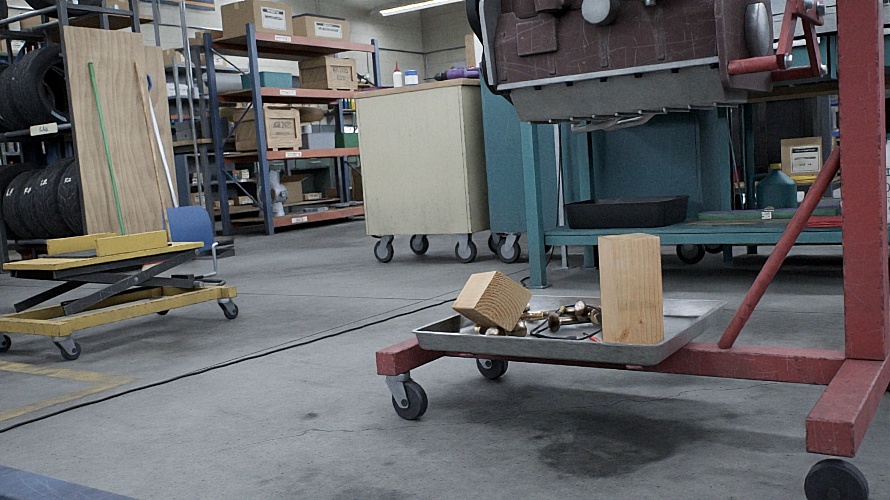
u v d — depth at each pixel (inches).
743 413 64.82
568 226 140.29
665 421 64.32
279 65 472.95
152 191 219.35
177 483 58.89
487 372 80.49
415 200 175.52
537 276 133.05
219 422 72.89
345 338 105.10
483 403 72.66
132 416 76.85
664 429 62.52
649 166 147.21
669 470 54.56
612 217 130.22
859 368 53.42
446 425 67.35
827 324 92.91
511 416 68.42
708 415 64.97
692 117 142.06
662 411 66.79
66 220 209.98
